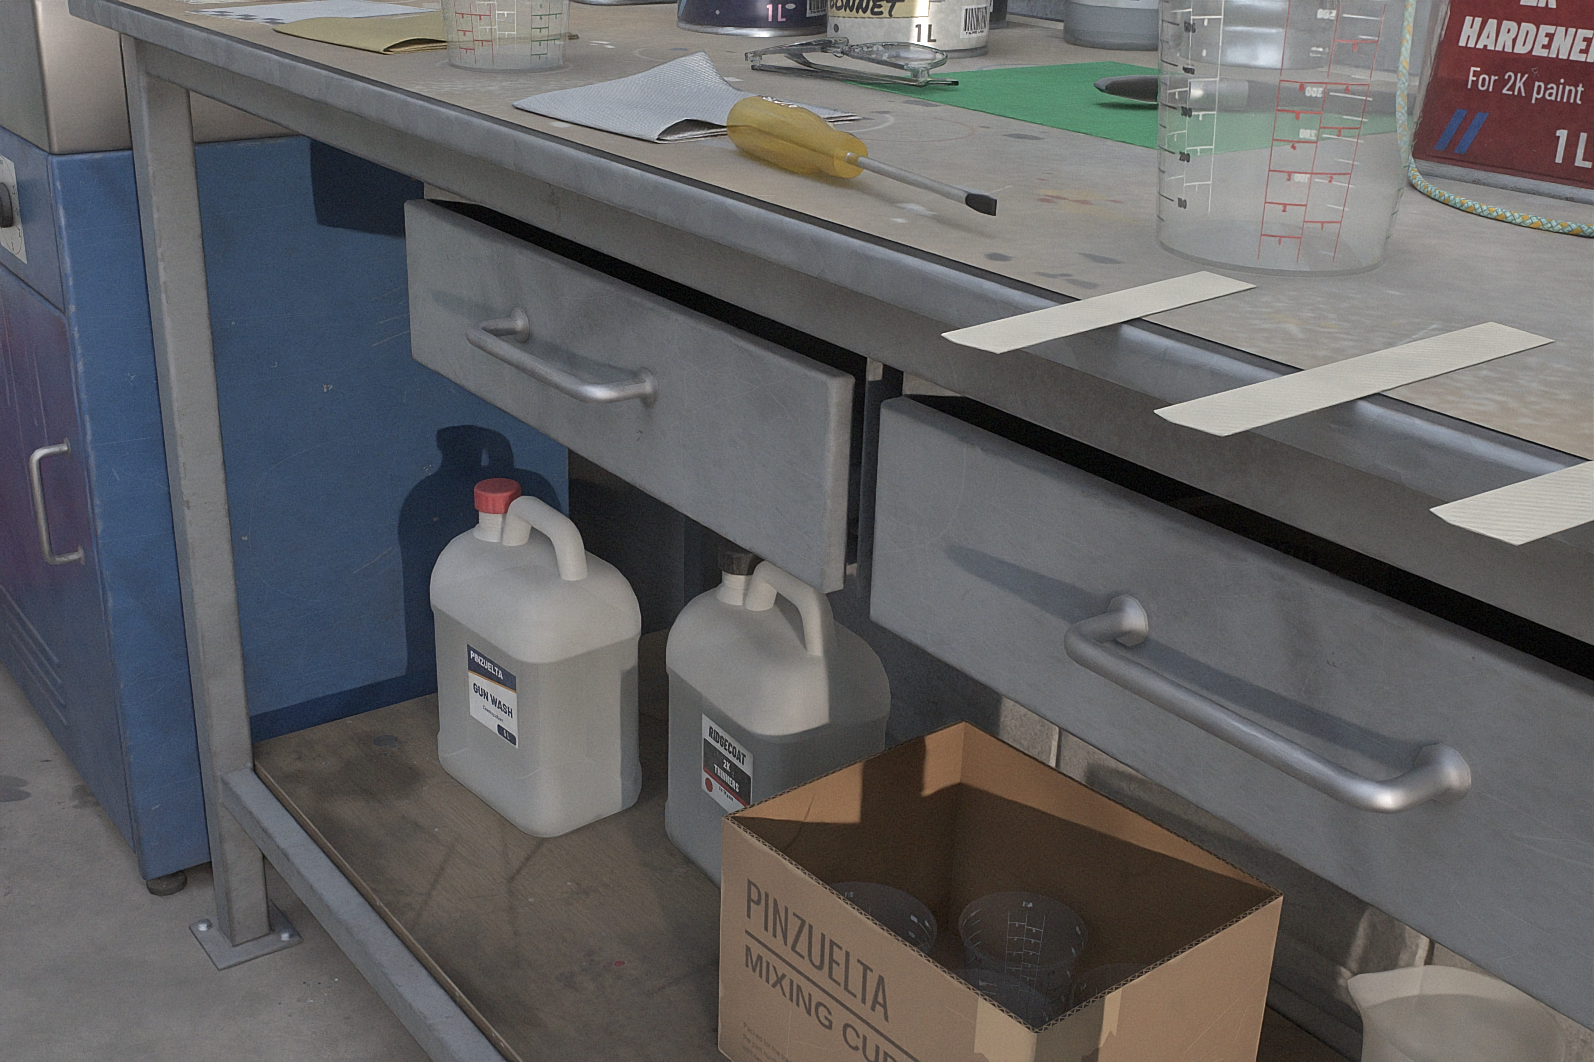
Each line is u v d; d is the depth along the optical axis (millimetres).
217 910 1720
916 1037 1096
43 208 1535
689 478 846
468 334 928
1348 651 548
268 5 1316
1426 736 531
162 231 1438
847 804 1295
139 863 1755
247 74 1113
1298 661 565
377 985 1384
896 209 700
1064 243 653
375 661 1836
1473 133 788
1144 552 611
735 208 708
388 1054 1573
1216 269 622
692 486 845
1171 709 565
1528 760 504
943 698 1752
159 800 1737
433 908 1444
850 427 752
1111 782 1577
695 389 825
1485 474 457
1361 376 503
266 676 1764
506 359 896
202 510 1538
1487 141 784
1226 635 588
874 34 1143
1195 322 554
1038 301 579
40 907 1763
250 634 1738
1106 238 663
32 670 1996
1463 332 551
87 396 1565
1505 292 605
